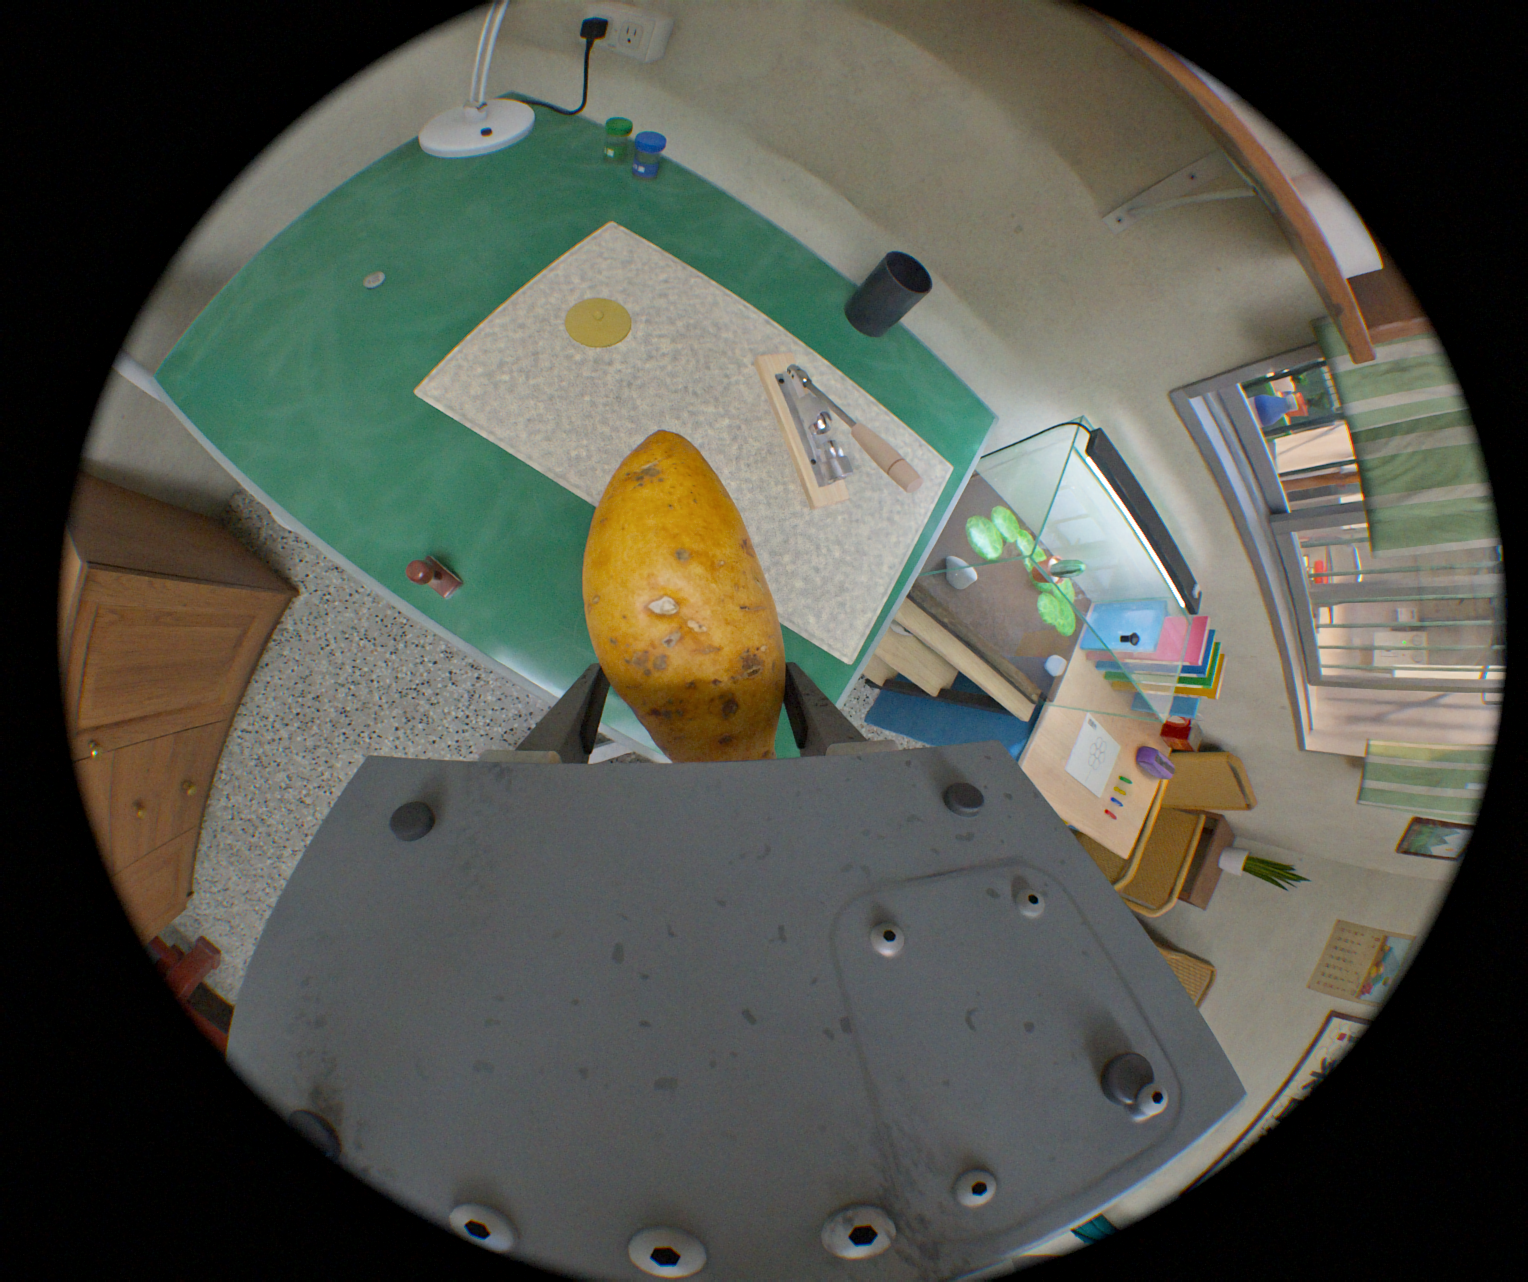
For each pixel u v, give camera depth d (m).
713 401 0.442
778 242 0.477
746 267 0.460
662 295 0.419
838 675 0.497
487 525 0.364
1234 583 0.583
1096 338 0.416
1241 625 0.643
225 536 0.649
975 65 0.194
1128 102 0.155
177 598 0.396
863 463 0.510
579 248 0.381
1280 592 0.557
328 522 0.304
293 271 0.251
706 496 0.106
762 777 0.062
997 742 0.074
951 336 0.535
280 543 0.761
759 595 0.114
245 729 0.708
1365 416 0.184
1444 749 0.322
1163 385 0.411
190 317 0.289
